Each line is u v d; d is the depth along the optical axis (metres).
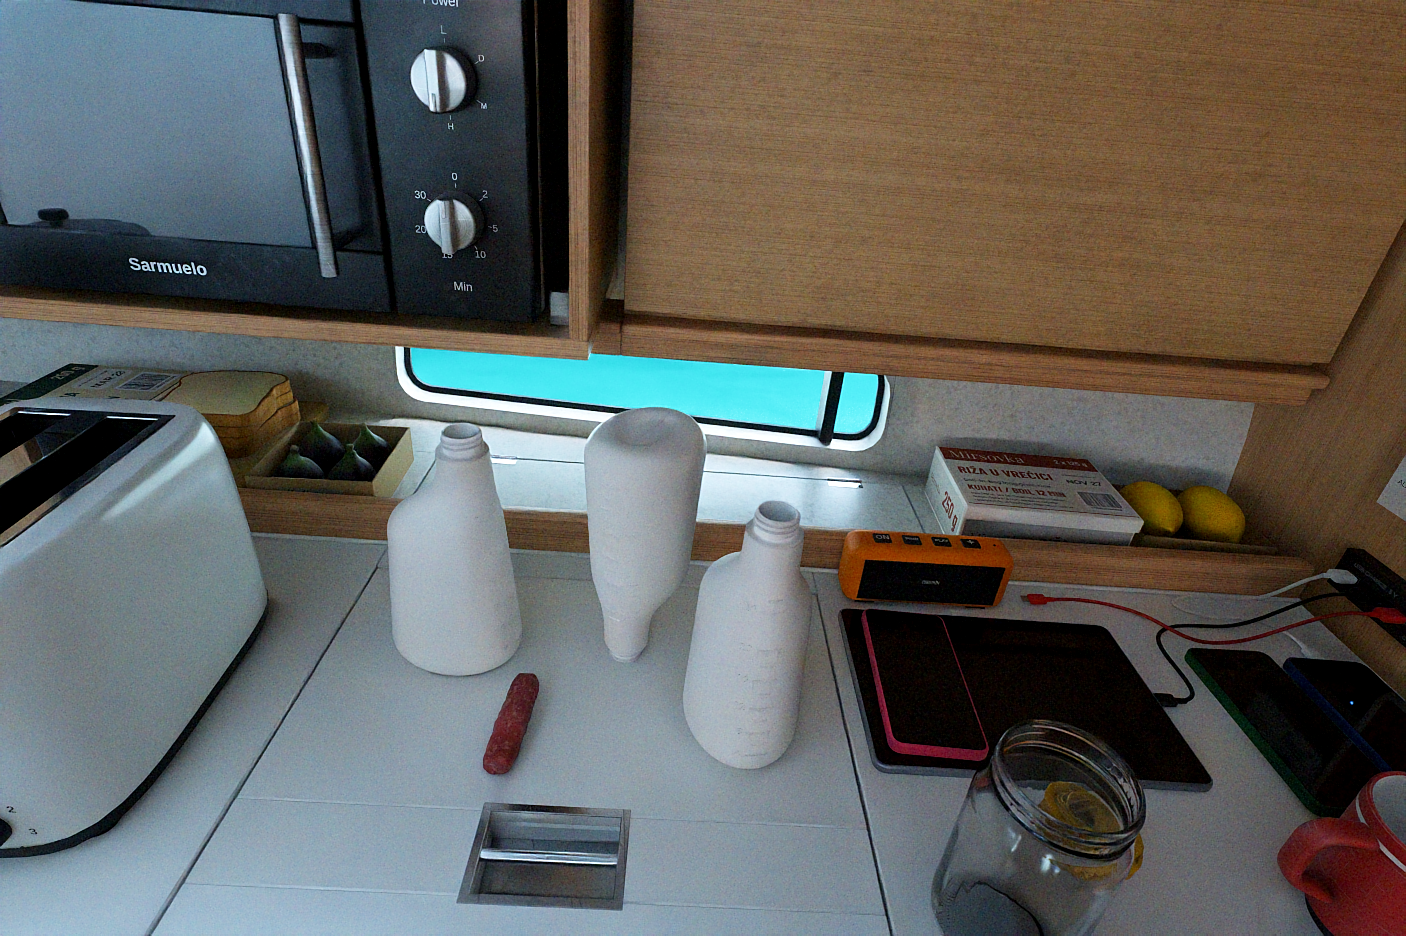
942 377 0.728
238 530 0.542
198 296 0.581
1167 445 0.852
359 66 0.504
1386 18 0.577
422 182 0.539
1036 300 0.686
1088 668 0.612
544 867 0.466
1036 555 0.706
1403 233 0.674
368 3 0.485
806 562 0.710
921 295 0.683
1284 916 0.447
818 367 0.722
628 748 0.516
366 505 0.681
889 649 0.599
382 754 0.496
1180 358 0.727
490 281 0.575
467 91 0.494
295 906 0.407
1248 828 0.499
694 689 0.502
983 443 0.870
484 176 0.537
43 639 0.374
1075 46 0.586
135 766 0.440
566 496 0.785
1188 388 0.734
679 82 0.598
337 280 0.575
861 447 0.892
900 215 0.649
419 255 0.565
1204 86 0.600
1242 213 0.648
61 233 0.557
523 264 0.569
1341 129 0.616
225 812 0.455
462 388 0.937
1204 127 0.615
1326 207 0.646
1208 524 0.766
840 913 0.428
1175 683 0.617
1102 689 0.592
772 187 0.637
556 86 0.607
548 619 0.624
